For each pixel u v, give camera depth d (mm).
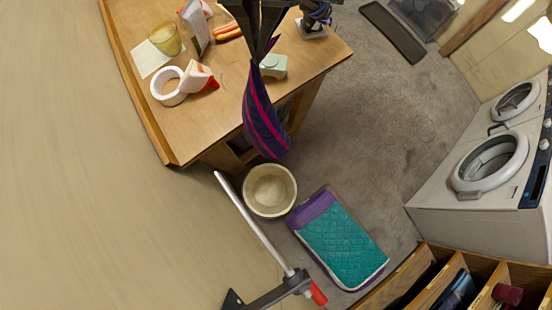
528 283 338
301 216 1059
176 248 277
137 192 276
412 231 1233
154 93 508
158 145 455
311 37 590
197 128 537
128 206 234
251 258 594
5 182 75
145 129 469
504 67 1034
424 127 1391
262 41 217
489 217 581
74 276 98
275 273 717
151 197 308
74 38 287
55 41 212
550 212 302
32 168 110
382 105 1418
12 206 74
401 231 1235
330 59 584
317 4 461
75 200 149
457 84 1488
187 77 466
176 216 350
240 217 882
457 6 1053
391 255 1201
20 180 92
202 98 554
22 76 124
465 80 1503
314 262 1199
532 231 359
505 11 758
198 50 541
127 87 487
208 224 475
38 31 166
